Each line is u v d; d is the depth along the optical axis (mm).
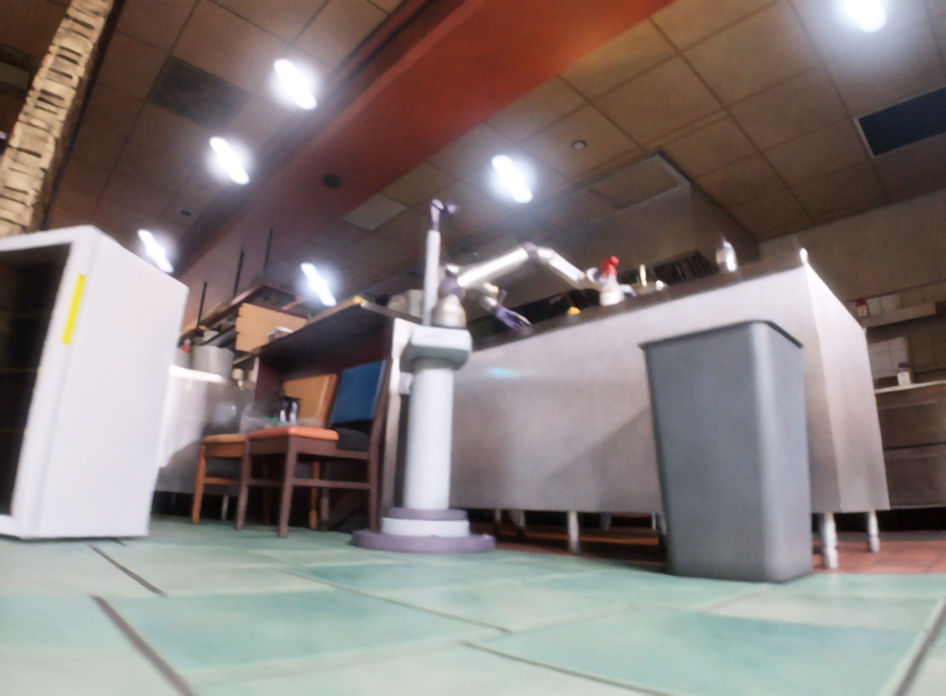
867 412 1806
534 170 4037
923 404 3051
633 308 1933
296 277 6131
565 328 2158
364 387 2727
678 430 1331
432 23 2747
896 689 403
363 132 3329
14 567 835
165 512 3806
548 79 2856
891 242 4094
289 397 3059
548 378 2163
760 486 1164
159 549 1379
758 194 4192
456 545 1818
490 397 2381
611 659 549
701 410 1298
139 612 641
